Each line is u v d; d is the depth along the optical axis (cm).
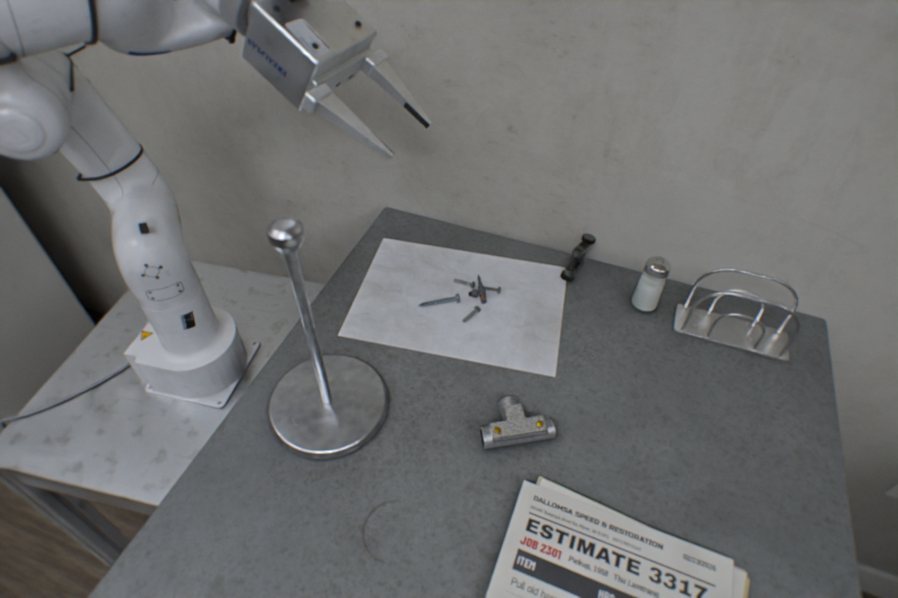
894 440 92.5
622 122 73.1
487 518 59.4
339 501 60.5
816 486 62.3
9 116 50.1
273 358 73.8
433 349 75.2
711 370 73.3
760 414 68.7
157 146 111.2
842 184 68.2
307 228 111.2
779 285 80.7
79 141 66.0
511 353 74.9
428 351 74.9
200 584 54.5
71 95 58.3
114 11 48.2
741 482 62.5
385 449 64.9
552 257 88.3
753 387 71.5
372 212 101.4
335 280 84.2
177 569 55.5
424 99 81.6
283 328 92.2
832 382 72.2
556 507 58.8
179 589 54.2
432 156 88.1
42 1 45.9
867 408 90.0
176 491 61.0
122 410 80.9
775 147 68.1
